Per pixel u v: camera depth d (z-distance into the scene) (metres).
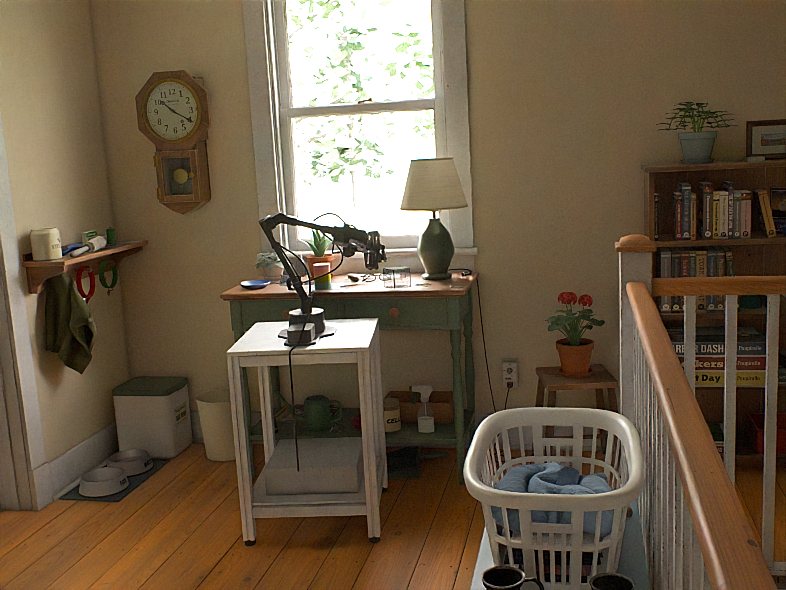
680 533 1.413
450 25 3.597
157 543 3.122
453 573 2.789
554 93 3.577
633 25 3.468
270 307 3.525
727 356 2.589
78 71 3.830
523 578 1.606
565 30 3.524
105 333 4.013
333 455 3.191
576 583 1.693
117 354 4.113
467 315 3.736
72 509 3.466
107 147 4.033
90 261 3.868
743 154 3.470
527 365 3.807
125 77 3.953
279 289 3.550
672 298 3.368
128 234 4.091
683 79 3.465
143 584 2.829
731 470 2.648
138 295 4.138
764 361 3.295
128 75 3.948
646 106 3.513
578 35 3.517
